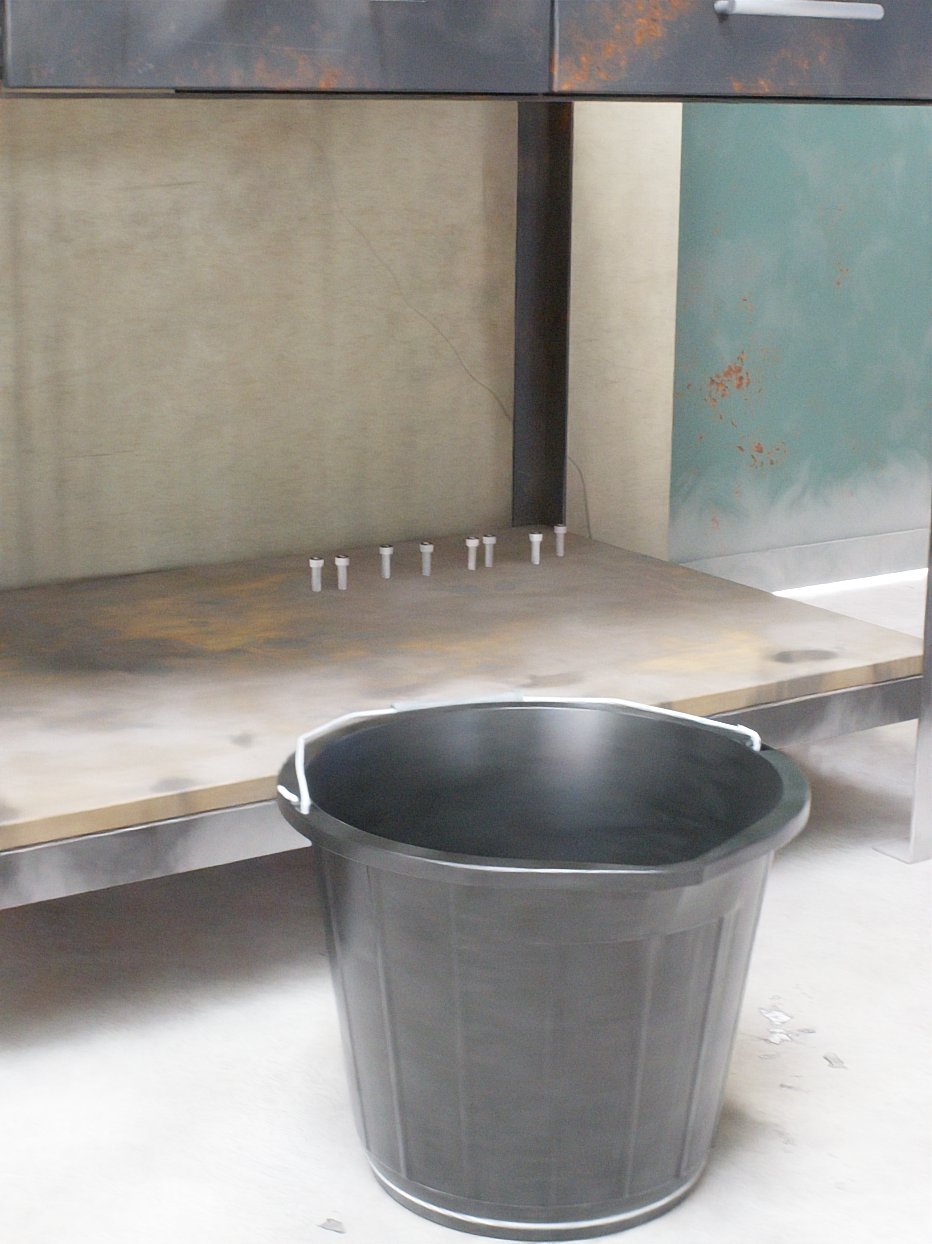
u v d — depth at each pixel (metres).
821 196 2.821
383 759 1.423
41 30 1.309
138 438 2.169
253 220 2.188
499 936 1.192
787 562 2.918
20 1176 1.348
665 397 2.539
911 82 1.716
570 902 1.179
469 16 1.475
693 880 1.165
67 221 2.077
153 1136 1.404
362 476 2.328
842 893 1.847
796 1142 1.404
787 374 2.855
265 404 2.242
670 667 1.819
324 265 2.246
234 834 1.513
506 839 1.471
